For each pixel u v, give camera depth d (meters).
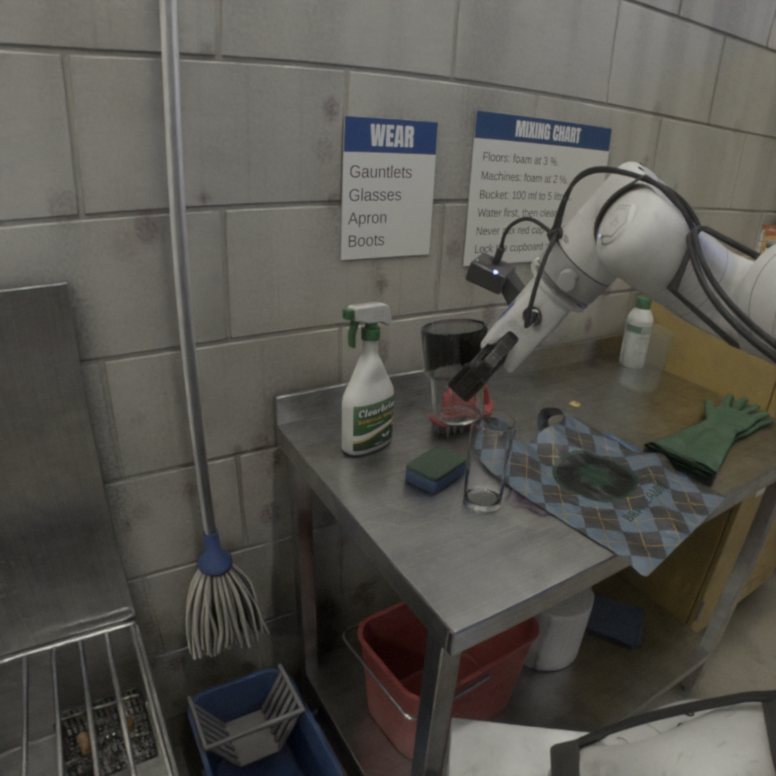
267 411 1.099
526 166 1.188
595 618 1.536
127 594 1.070
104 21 0.714
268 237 0.968
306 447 1.033
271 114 0.887
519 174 1.186
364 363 0.966
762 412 1.207
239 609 1.112
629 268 0.445
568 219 1.309
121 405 0.943
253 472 1.135
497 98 1.090
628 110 1.287
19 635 0.977
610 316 1.532
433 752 0.819
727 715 0.311
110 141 0.780
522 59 1.082
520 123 1.137
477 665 1.388
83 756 0.966
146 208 0.845
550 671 1.375
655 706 1.488
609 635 1.477
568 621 1.299
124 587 1.061
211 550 1.063
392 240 1.093
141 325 0.912
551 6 1.066
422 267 1.156
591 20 1.128
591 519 0.857
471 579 0.735
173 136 0.769
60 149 0.749
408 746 1.121
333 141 0.959
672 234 0.426
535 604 0.722
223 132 0.860
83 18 0.700
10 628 0.962
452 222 1.151
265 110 0.879
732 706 0.322
